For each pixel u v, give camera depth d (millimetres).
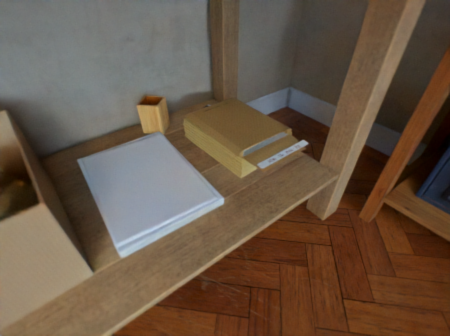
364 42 512
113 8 707
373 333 586
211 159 746
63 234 400
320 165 720
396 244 758
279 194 638
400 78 933
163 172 672
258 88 1220
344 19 1003
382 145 1070
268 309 628
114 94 831
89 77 761
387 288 662
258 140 670
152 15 776
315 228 804
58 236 397
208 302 642
